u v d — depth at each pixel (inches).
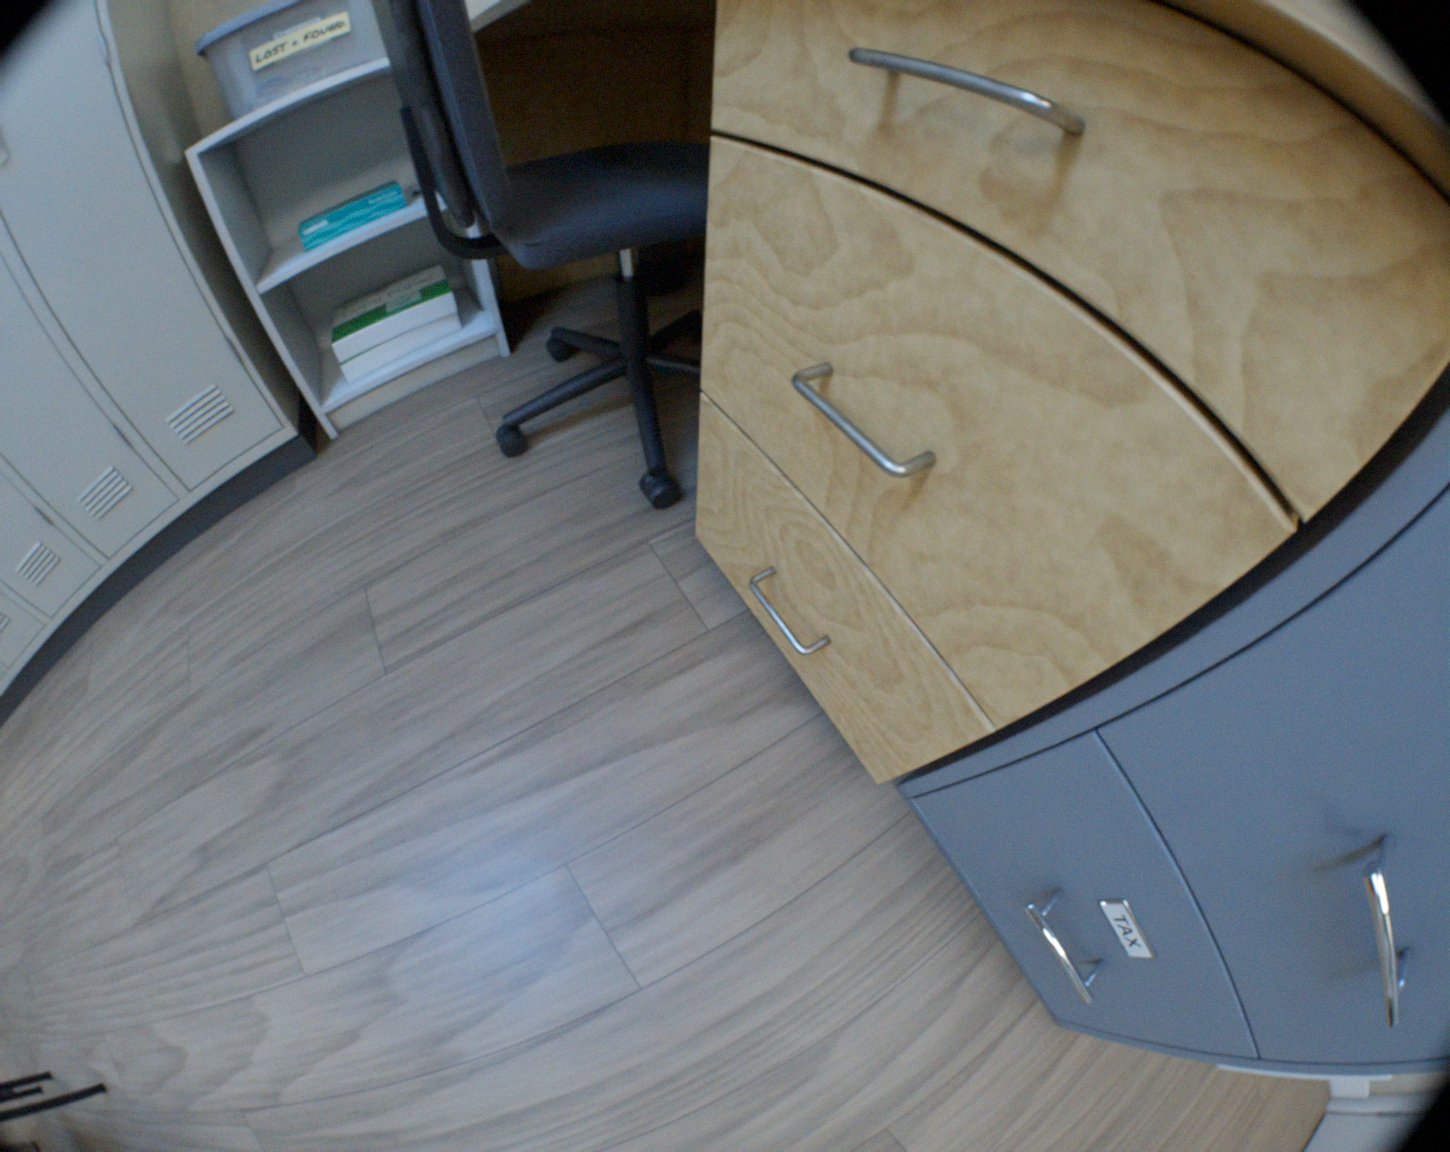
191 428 23.39
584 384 31.93
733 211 11.55
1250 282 2.93
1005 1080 15.02
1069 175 4.40
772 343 13.63
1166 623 6.69
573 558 29.54
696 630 27.50
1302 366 2.78
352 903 19.12
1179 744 8.20
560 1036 17.08
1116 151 3.48
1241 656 6.20
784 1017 17.93
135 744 20.97
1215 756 7.21
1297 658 4.89
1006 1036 16.42
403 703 24.72
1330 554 3.83
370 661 25.79
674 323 35.98
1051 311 6.23
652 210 16.91
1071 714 11.45
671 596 28.47
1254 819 6.18
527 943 19.29
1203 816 7.71
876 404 11.37
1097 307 5.45
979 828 17.83
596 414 35.87
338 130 21.36
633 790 23.24
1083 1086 13.76
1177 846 8.63
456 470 33.02
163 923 15.47
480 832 21.76
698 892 20.95
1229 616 6.29
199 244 15.98
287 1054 13.71
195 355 20.15
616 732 24.62
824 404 11.15
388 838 21.10
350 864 20.13
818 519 16.33
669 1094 15.83
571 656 26.52
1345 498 3.59
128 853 16.99
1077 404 6.73
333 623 26.85
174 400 20.96
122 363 15.87
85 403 14.93
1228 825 6.95
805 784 23.57
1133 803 9.99
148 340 16.55
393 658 25.97
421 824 21.66
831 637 19.35
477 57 8.80
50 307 8.59
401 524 30.63
